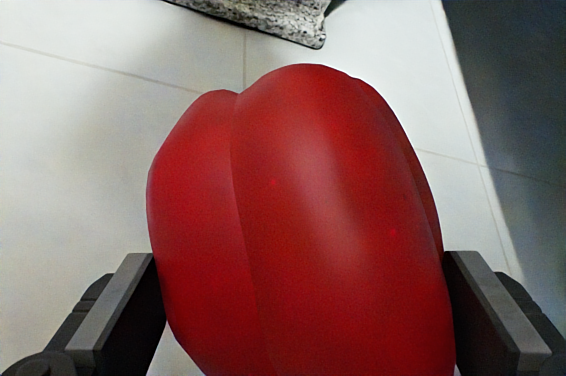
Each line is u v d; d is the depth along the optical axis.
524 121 0.435
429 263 0.095
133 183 0.244
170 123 0.271
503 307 0.089
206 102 0.112
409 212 0.095
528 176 0.394
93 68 0.268
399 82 0.383
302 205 0.091
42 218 0.217
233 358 0.100
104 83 0.266
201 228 0.098
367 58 0.381
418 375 0.091
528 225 0.362
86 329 0.087
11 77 0.244
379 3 0.430
